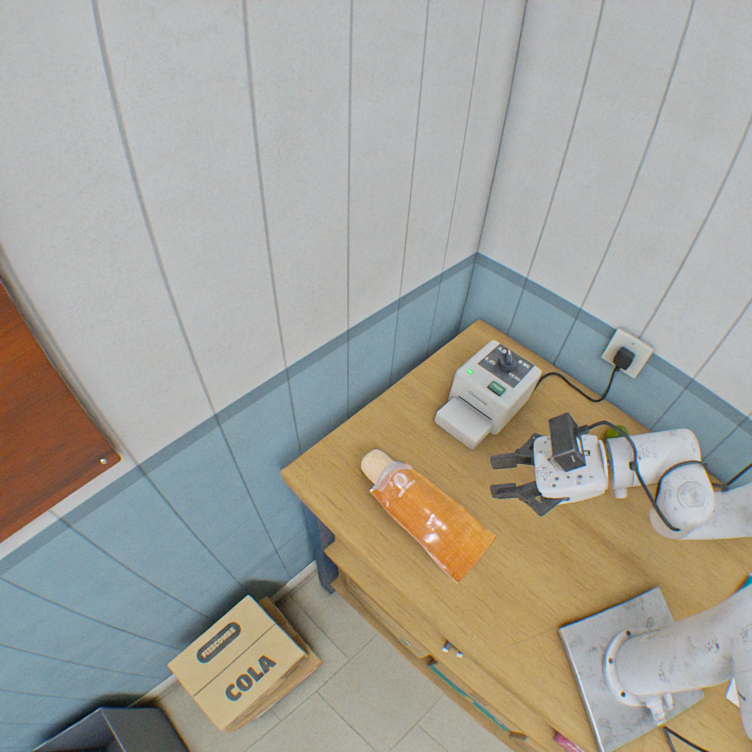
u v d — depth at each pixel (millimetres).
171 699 1065
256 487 800
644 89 487
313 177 478
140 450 518
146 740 804
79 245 322
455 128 610
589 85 546
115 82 263
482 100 613
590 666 484
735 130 421
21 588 459
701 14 360
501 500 693
